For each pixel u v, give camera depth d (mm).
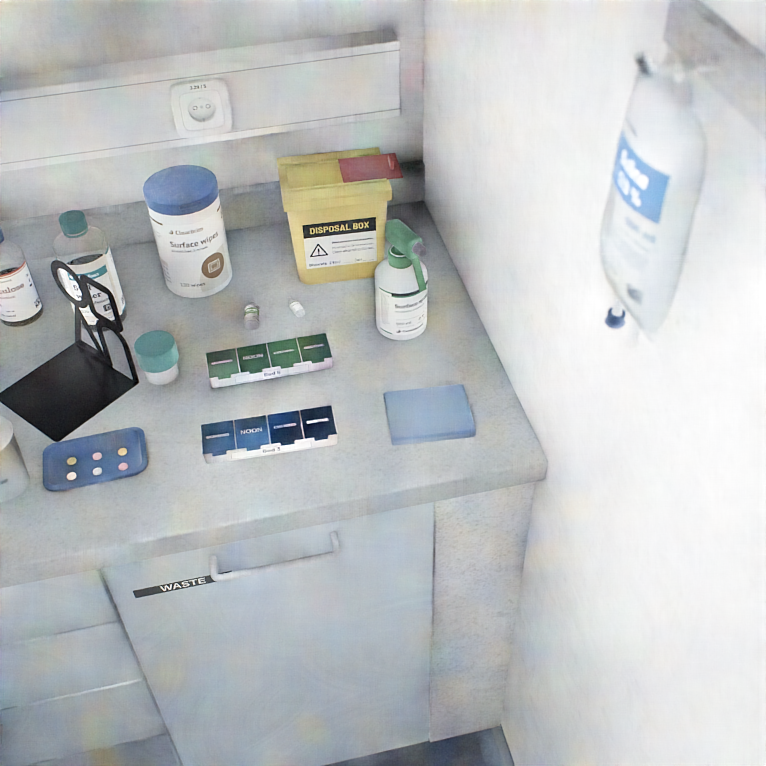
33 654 1247
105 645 1270
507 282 1204
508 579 1386
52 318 1385
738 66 592
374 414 1223
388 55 1352
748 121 592
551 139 963
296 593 1287
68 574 1099
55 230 1461
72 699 1346
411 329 1309
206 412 1235
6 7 1239
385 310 1290
